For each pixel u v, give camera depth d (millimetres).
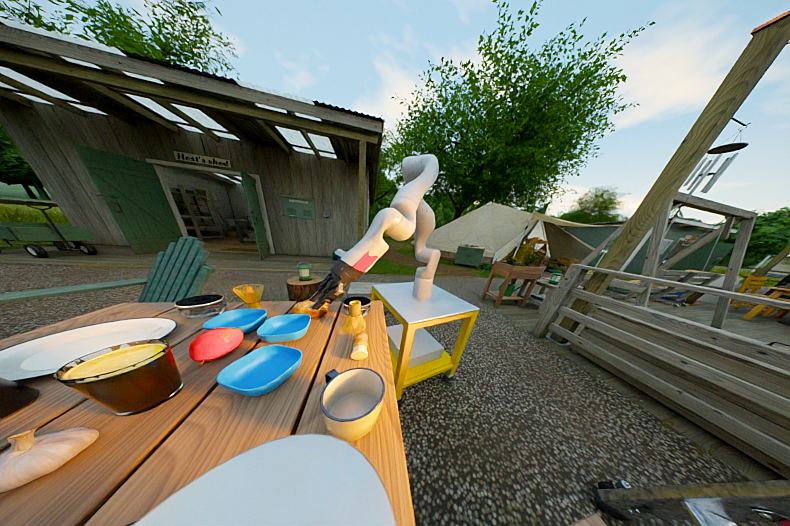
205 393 280
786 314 3076
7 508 160
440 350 959
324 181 3697
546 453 737
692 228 6699
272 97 2040
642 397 1073
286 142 3152
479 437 772
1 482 159
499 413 887
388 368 365
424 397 933
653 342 1047
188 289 832
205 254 837
